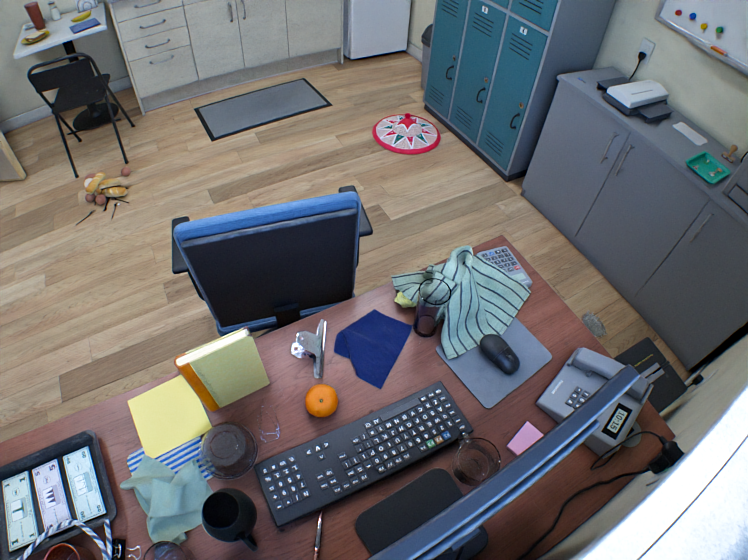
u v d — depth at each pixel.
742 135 1.523
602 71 1.943
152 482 0.739
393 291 1.101
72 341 1.764
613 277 2.065
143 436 0.835
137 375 1.691
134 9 2.320
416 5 3.236
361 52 3.376
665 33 1.655
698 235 1.518
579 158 1.958
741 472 0.446
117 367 1.706
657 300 1.818
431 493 0.791
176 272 1.210
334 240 1.027
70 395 1.607
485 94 2.371
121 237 2.161
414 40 3.466
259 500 0.779
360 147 2.690
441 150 2.707
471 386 0.943
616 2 1.804
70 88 2.321
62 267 2.020
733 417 0.495
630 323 1.946
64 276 1.985
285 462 0.814
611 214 1.907
